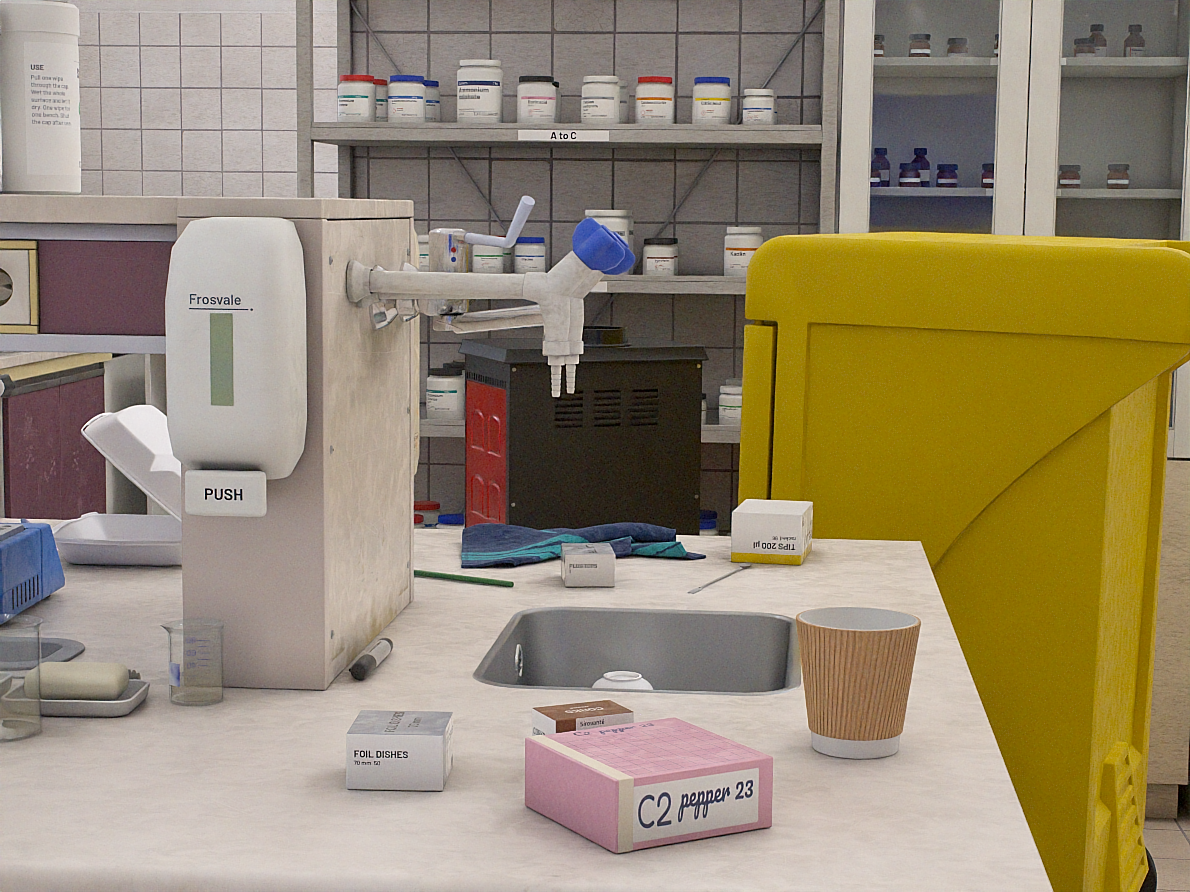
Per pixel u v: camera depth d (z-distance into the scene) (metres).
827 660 1.688
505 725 1.799
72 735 1.752
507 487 3.747
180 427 1.799
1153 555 3.749
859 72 4.462
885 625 1.760
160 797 1.572
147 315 1.952
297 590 1.911
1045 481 3.111
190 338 1.788
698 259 4.987
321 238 1.871
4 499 6.115
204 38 7.505
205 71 7.519
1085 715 3.125
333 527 1.944
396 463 2.248
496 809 1.548
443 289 1.955
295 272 1.823
